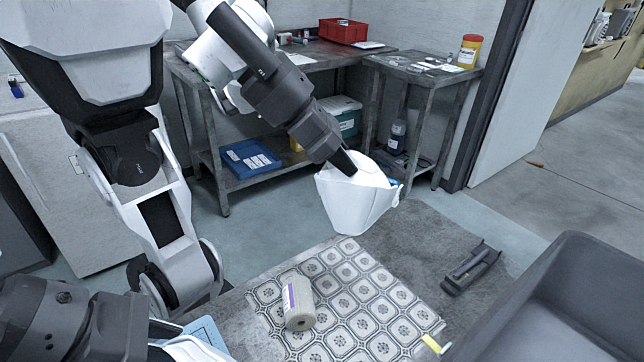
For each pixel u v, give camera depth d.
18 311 0.298
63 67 0.512
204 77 0.423
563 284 0.572
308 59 1.788
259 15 0.416
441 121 2.123
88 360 0.335
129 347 0.361
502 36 1.653
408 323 0.568
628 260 0.483
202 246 0.869
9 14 0.433
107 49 0.530
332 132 0.455
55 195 1.274
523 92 2.028
